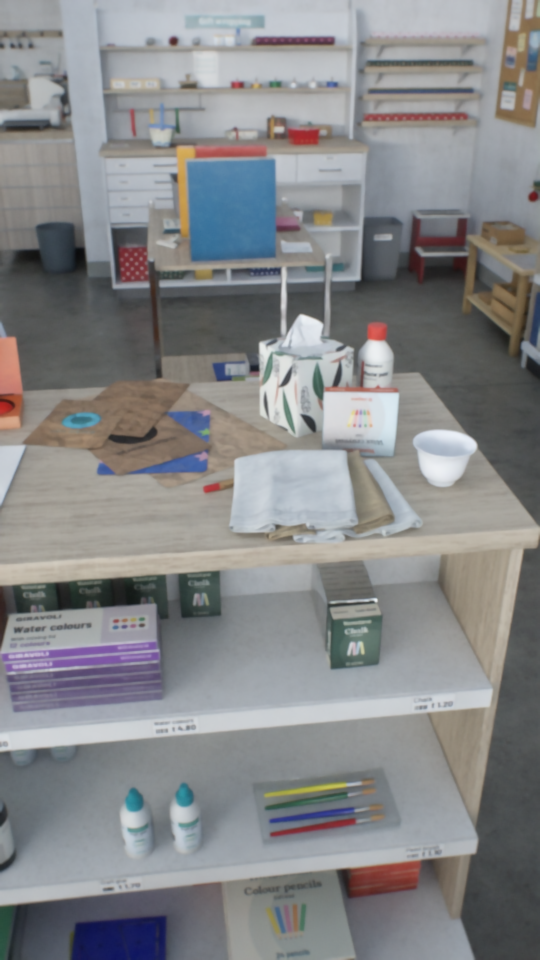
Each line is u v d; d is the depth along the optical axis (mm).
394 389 1232
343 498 1104
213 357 3959
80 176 5546
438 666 1257
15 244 6144
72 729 1155
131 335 4746
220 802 1382
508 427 3640
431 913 1508
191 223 2721
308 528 1060
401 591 1425
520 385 4070
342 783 1398
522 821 1828
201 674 1243
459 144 5743
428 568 1439
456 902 1473
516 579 1143
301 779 1424
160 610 1349
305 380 1292
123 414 1398
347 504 1091
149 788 1407
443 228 6007
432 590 1428
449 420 1390
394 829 1334
